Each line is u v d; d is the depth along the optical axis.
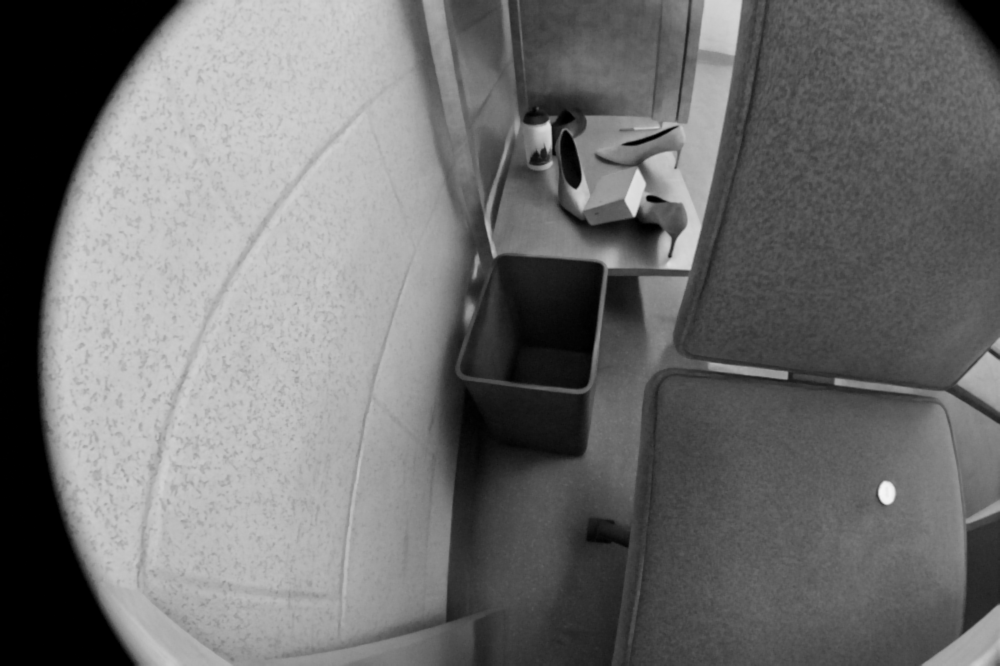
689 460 0.335
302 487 0.252
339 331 0.323
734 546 0.289
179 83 0.085
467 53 0.615
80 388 0.061
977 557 0.390
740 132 0.190
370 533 0.352
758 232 0.238
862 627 0.225
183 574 0.109
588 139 1.092
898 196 0.176
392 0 0.287
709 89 2.003
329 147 0.268
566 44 1.058
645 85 1.197
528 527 0.730
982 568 0.362
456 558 0.622
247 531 0.177
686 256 0.798
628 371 0.912
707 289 0.299
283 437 0.236
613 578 0.670
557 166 1.001
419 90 0.436
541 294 0.773
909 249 0.207
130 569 0.070
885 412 0.343
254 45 0.131
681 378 0.388
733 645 0.240
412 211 0.479
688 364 0.917
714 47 2.327
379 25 0.283
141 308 0.104
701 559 0.286
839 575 0.262
